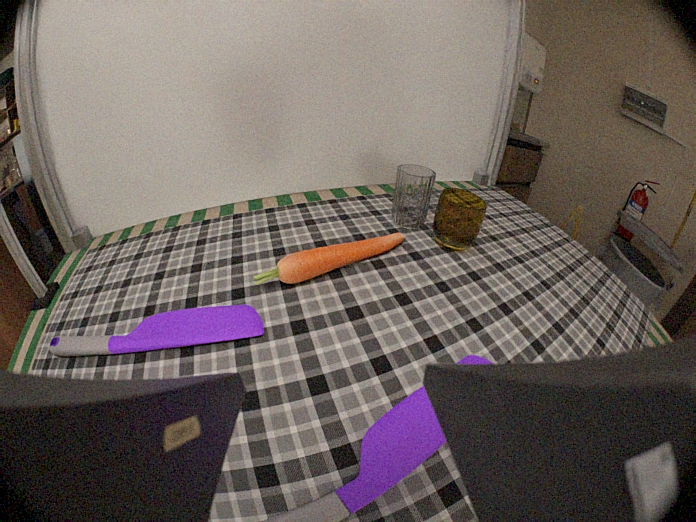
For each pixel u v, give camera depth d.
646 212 0.789
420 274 0.330
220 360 0.214
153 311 0.249
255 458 0.145
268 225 0.414
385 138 0.515
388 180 0.588
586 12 0.540
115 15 0.148
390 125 0.498
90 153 0.281
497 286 0.314
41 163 0.201
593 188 1.191
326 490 0.130
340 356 0.230
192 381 0.056
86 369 0.163
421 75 0.438
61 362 0.154
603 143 0.993
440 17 0.349
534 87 1.081
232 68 0.322
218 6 0.234
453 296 0.298
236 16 0.260
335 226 0.418
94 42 0.158
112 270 0.298
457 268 0.343
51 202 0.251
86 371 0.161
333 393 0.199
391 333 0.253
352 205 0.484
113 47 0.189
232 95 0.354
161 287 0.282
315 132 0.457
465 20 0.359
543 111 1.392
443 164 0.613
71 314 0.213
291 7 0.280
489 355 0.227
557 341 0.232
